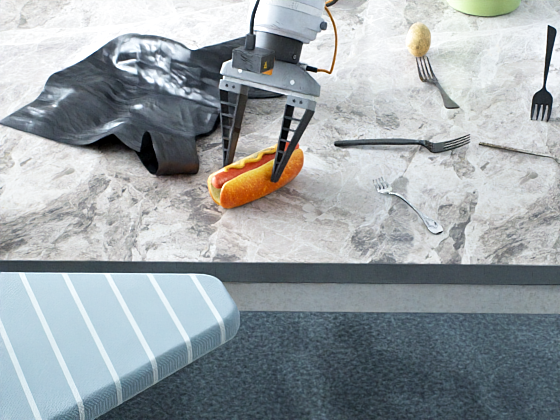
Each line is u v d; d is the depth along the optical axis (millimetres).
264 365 3168
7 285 1758
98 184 2041
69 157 2102
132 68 2305
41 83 2291
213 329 1691
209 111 2170
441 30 2458
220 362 3176
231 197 1963
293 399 3073
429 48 2365
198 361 3178
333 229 1948
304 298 1922
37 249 1905
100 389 1597
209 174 2065
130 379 1618
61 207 1990
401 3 2548
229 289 1916
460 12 2518
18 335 1676
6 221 1960
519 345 3231
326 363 3174
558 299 1920
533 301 1921
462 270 1887
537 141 2147
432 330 3275
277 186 2008
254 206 1995
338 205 1998
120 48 2327
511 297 1919
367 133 2165
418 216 1976
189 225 1955
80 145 2131
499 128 2179
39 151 2115
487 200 2011
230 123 2188
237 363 3173
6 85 2284
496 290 1914
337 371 3152
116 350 1654
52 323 1696
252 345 3226
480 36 2440
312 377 3134
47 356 1644
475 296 1918
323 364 3172
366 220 1967
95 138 2115
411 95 2265
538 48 2403
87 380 1609
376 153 2117
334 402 3065
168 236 1932
